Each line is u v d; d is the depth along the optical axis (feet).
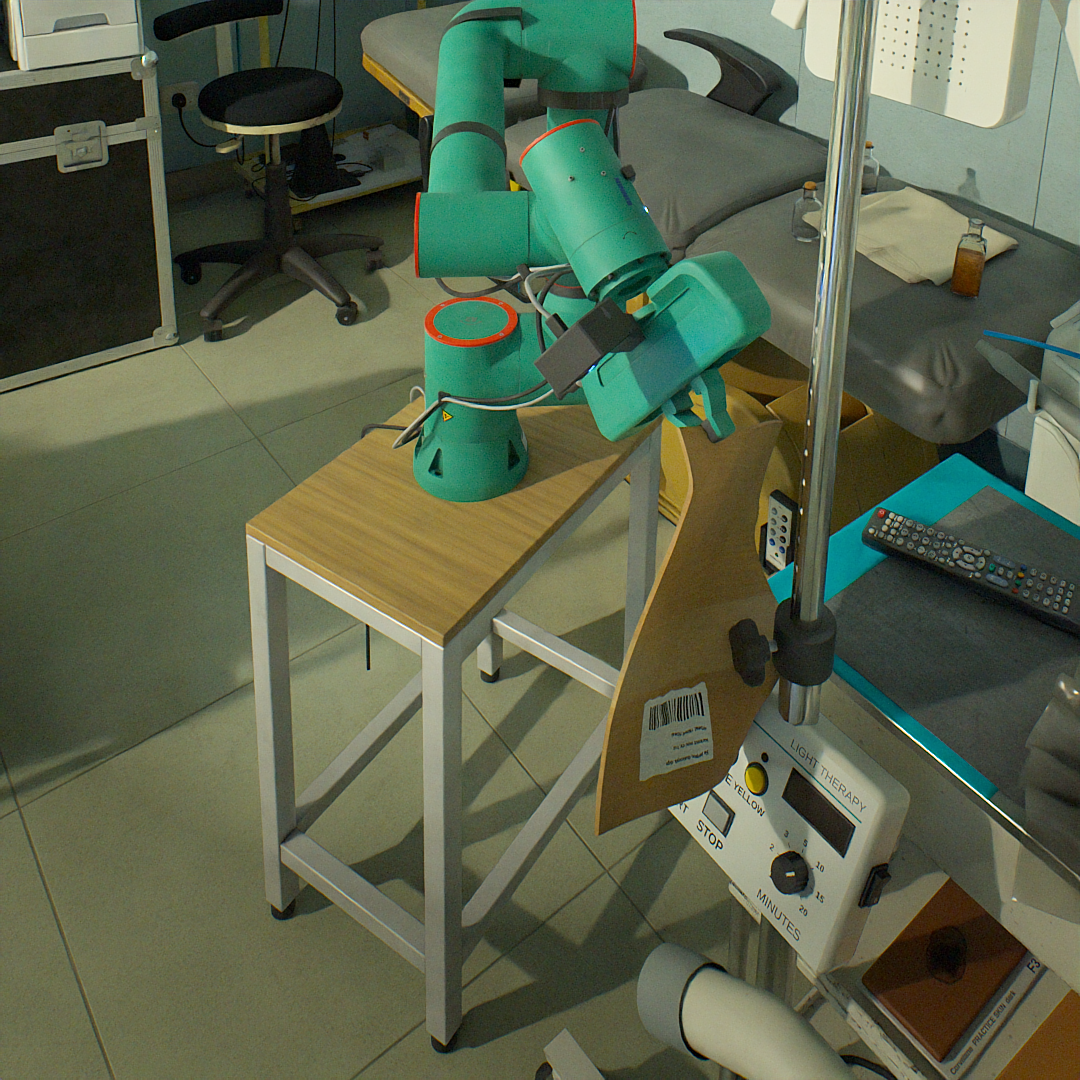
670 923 4.983
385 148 11.964
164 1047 4.491
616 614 6.615
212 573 6.848
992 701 3.018
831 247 2.593
